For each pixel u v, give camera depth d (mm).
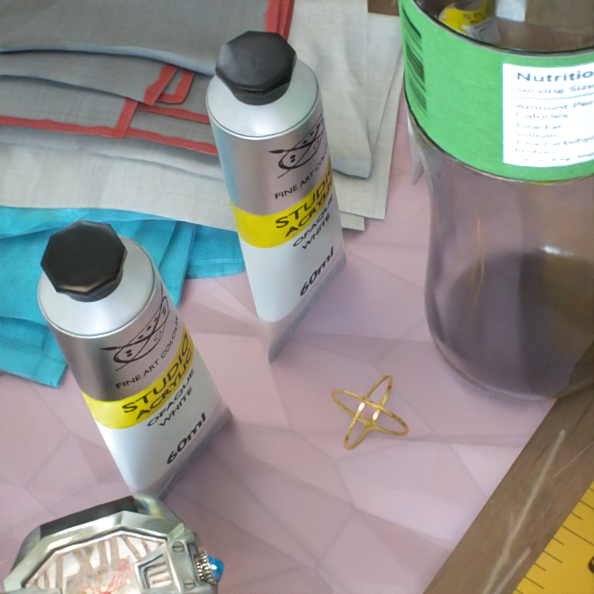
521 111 307
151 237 473
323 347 460
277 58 351
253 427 449
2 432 460
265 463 442
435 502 429
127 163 472
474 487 429
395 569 420
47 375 462
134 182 468
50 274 327
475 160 330
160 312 346
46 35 491
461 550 421
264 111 356
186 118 472
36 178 473
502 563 417
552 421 437
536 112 306
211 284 478
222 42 496
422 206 482
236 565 427
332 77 504
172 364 369
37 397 464
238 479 441
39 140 475
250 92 348
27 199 470
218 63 352
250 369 460
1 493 449
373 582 419
